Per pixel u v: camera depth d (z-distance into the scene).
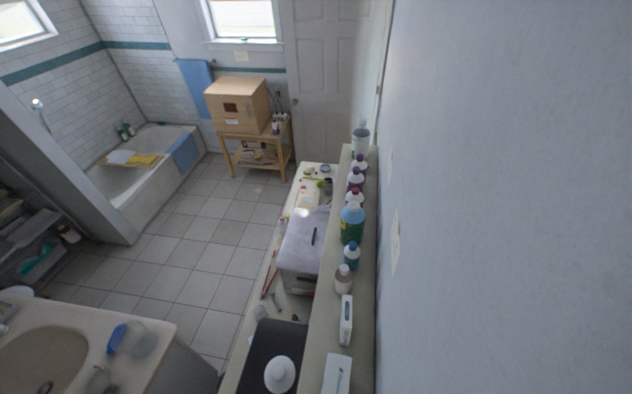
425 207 0.376
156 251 2.602
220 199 3.085
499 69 0.208
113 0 2.657
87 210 2.325
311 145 3.144
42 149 1.860
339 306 0.852
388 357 0.551
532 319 0.145
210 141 3.676
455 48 0.321
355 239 0.970
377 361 0.704
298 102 2.781
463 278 0.232
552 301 0.132
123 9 2.696
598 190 0.114
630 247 0.100
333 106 2.762
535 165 0.154
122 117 3.286
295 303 1.263
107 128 3.111
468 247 0.228
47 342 1.333
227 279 2.344
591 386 0.110
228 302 2.194
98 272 2.469
